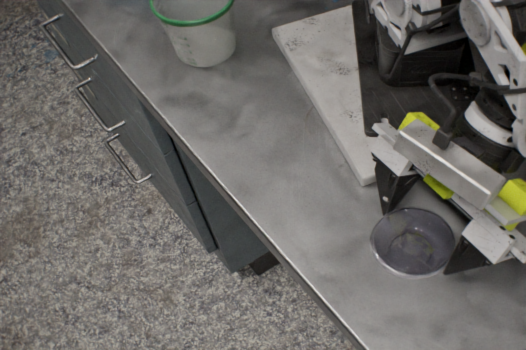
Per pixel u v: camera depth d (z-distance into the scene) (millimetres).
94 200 1802
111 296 1657
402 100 752
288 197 734
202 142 780
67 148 1898
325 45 815
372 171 720
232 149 772
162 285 1661
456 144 558
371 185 733
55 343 1604
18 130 1949
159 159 1171
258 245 1514
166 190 1387
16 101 2008
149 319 1618
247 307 1613
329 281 681
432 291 665
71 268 1705
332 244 702
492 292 658
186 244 1712
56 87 2019
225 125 790
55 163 1876
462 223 700
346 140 743
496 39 497
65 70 2051
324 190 735
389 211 699
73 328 1621
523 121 518
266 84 815
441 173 549
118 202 1792
